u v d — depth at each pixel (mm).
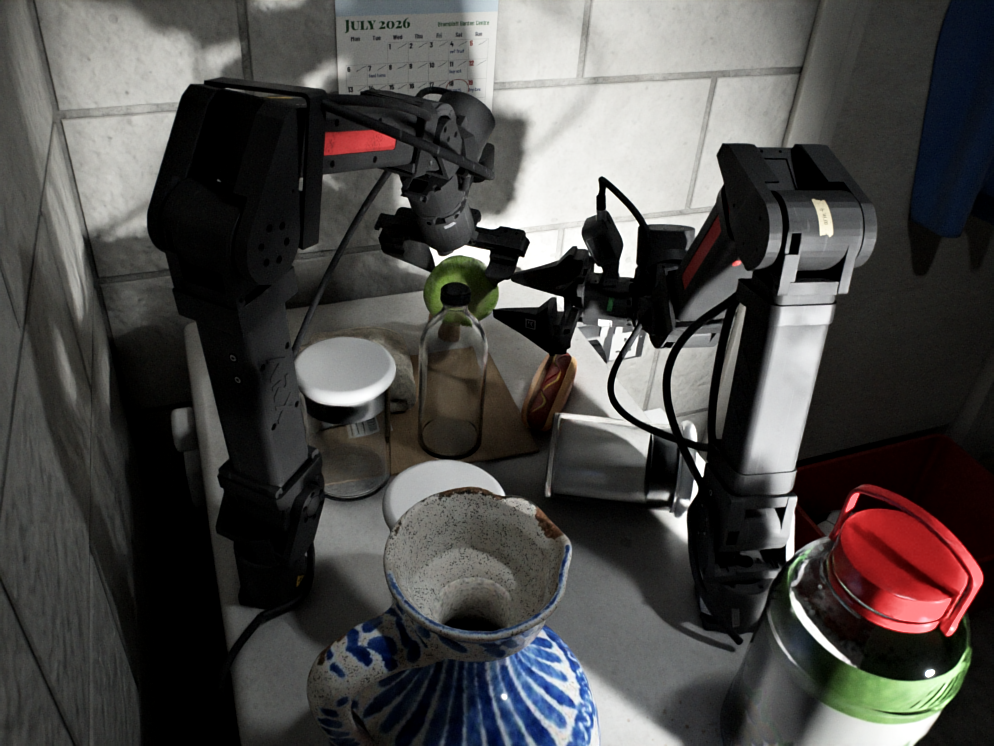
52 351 721
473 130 821
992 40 1392
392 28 1046
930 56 1407
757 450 687
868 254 618
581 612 783
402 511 673
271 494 690
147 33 954
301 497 716
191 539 1417
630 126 1249
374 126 562
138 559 1080
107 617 767
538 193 1262
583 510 889
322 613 765
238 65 1009
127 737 756
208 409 986
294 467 707
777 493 712
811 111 1329
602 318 942
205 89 555
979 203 1617
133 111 1000
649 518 885
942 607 517
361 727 497
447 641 464
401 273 1259
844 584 543
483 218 1254
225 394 645
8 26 751
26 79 807
